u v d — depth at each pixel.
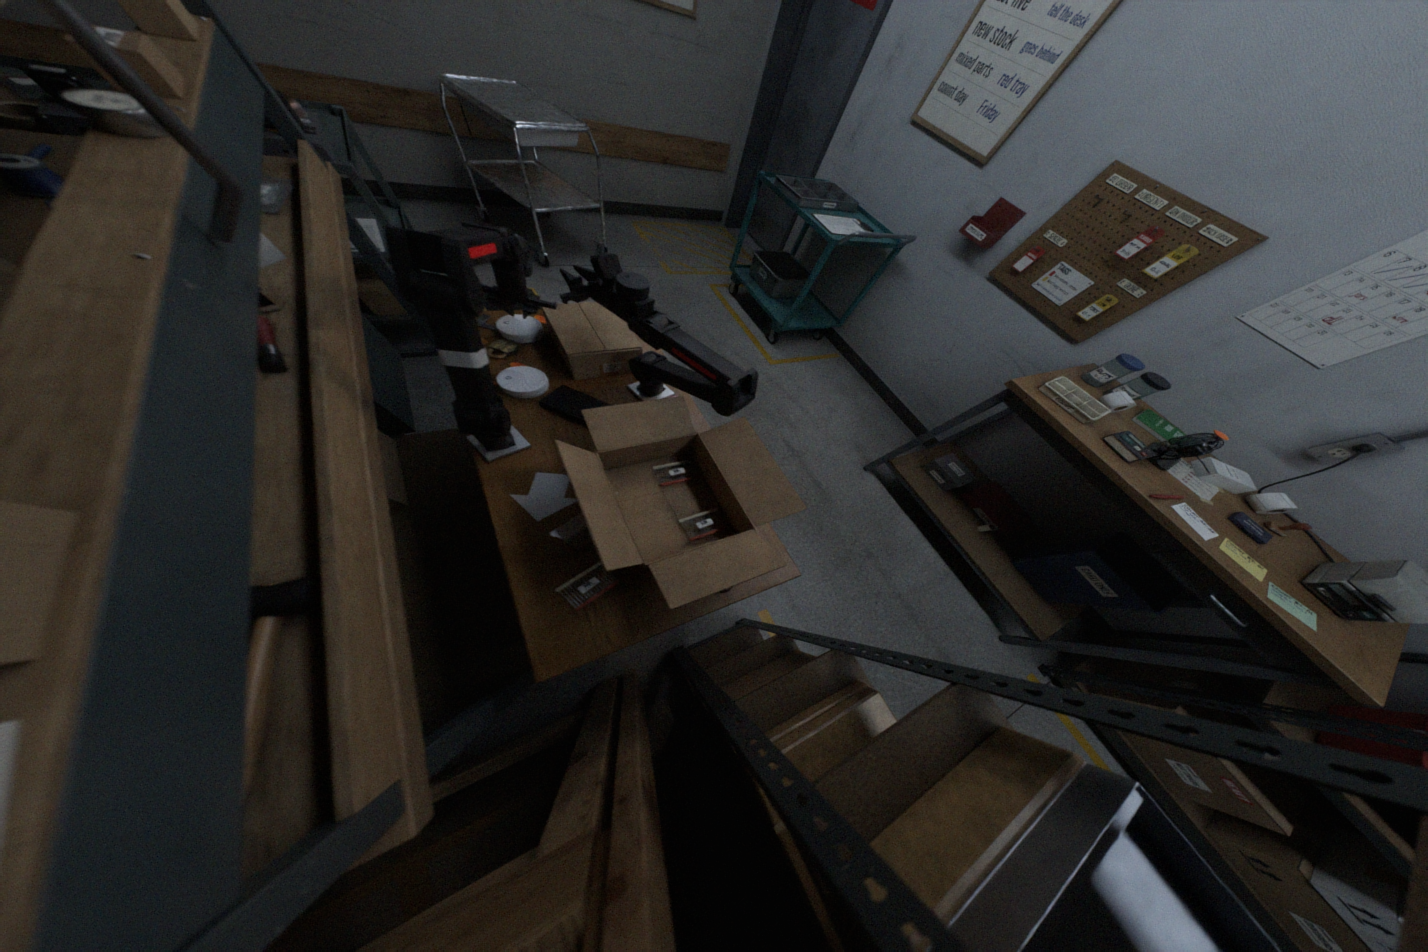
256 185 0.568
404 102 1.853
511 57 1.839
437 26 1.674
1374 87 0.800
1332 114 0.847
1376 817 0.904
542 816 0.762
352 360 0.618
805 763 0.536
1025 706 1.429
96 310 0.309
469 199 2.356
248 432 0.371
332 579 0.395
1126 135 1.113
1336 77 0.830
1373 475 0.963
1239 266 1.025
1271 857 1.101
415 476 1.188
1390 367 0.893
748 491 0.691
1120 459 1.035
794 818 0.313
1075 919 0.276
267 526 0.461
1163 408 1.251
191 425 0.317
